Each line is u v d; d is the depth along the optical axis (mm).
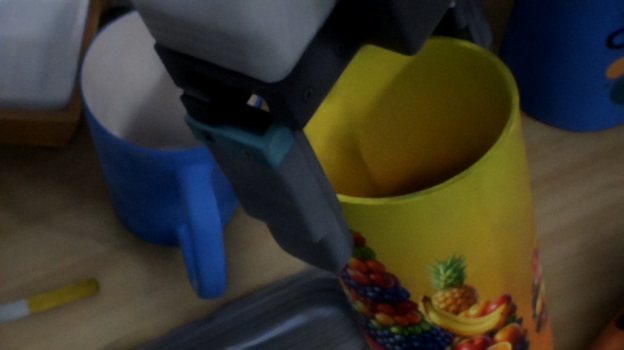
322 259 582
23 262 937
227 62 504
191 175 857
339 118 628
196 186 854
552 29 953
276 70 498
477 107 624
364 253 586
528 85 990
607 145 992
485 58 602
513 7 991
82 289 917
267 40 488
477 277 595
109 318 916
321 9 504
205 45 503
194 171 858
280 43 493
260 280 932
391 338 621
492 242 589
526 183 599
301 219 554
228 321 888
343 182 639
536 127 1000
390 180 654
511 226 593
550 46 962
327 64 517
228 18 486
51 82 975
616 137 996
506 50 1002
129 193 896
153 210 903
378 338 628
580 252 947
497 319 614
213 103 524
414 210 565
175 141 971
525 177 597
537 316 634
